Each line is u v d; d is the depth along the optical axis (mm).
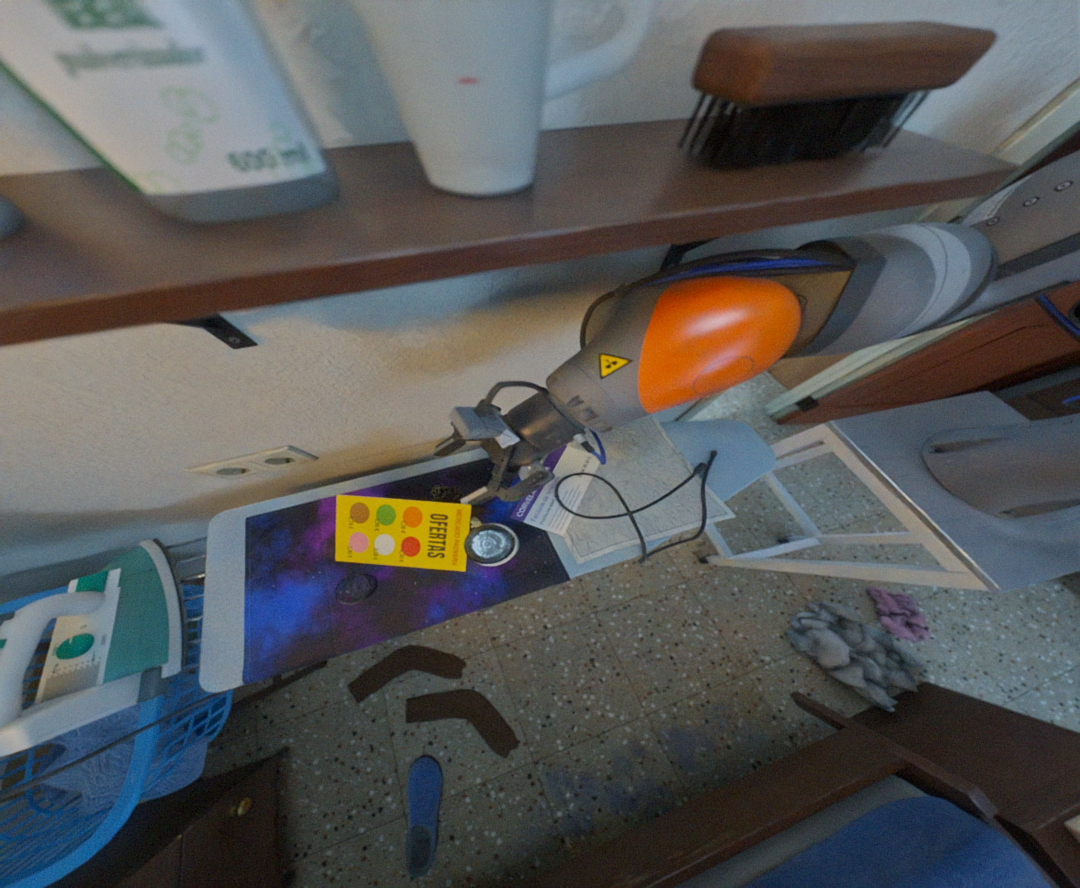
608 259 330
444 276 144
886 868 592
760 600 1228
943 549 531
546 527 539
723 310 221
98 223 137
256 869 740
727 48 142
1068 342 1042
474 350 409
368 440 564
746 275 260
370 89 172
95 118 102
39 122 152
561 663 1115
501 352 430
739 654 1135
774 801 744
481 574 500
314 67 159
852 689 1087
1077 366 1341
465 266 142
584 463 604
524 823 915
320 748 993
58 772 337
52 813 587
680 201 155
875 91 158
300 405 414
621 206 152
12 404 291
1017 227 282
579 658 1123
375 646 1134
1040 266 289
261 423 427
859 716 1038
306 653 442
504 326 382
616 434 641
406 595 483
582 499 568
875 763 761
